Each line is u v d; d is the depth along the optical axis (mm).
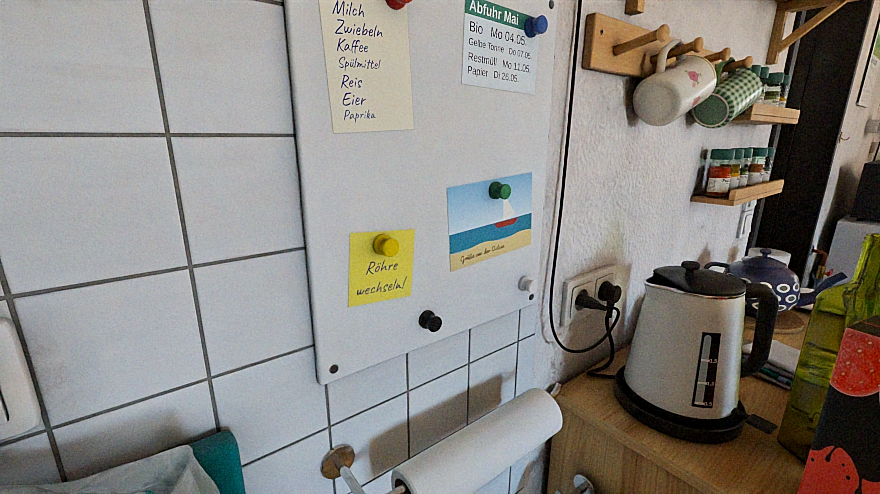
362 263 391
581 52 558
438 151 419
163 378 314
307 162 338
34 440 273
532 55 474
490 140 462
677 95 588
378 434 464
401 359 462
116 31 255
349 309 393
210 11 283
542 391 526
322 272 367
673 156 804
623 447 596
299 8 309
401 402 476
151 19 265
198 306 320
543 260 606
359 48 344
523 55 465
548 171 568
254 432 370
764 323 604
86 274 271
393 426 476
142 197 282
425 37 382
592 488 638
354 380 427
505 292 537
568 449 682
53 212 255
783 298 871
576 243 652
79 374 281
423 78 390
